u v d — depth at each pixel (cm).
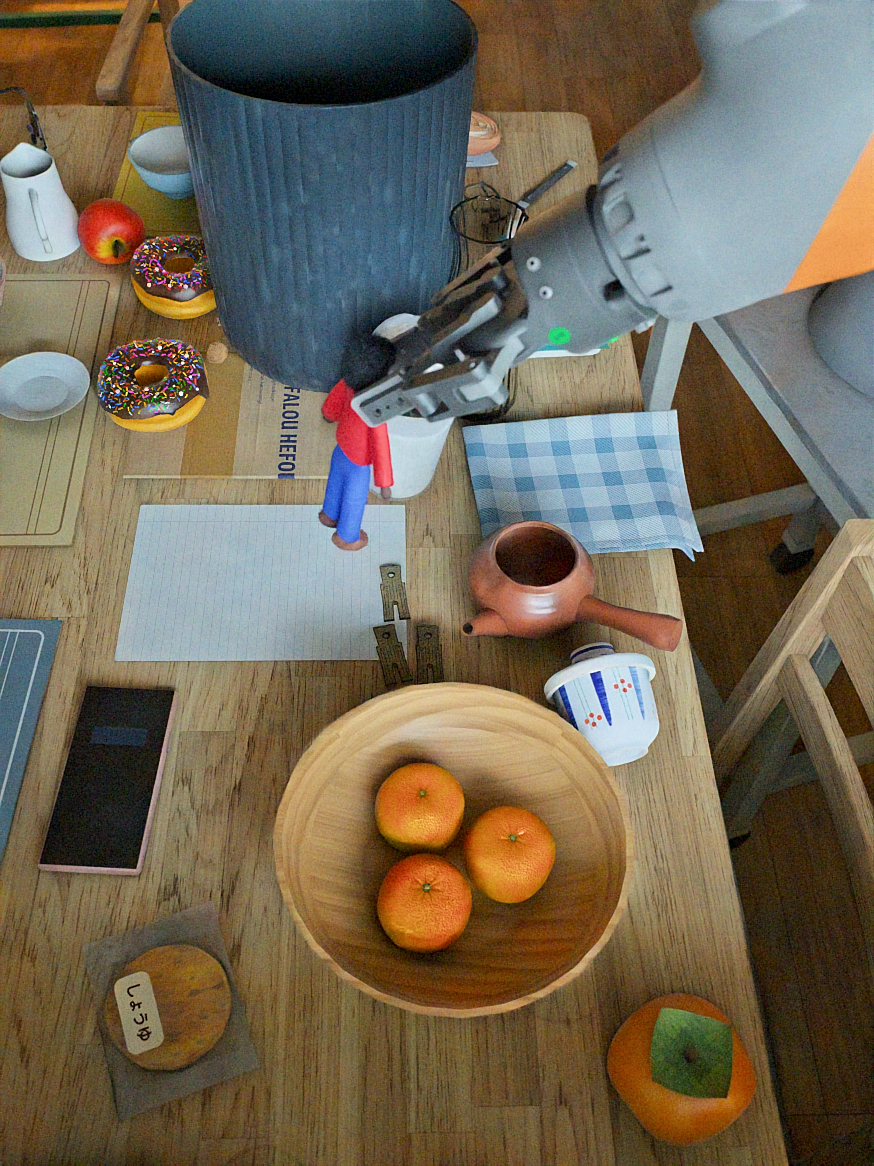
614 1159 72.6
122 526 102.6
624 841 78.9
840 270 52.7
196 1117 73.4
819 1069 145.8
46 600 97.5
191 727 90.5
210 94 88.2
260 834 85.2
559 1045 76.7
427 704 86.3
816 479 114.7
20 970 78.6
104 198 122.1
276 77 107.8
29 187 118.6
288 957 79.7
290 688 92.9
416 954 78.7
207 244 103.4
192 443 108.3
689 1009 72.9
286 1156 72.1
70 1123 72.9
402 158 91.5
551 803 84.8
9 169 121.3
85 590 98.2
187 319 119.6
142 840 83.6
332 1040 76.4
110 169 135.3
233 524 102.9
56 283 121.9
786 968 153.5
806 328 123.3
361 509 72.6
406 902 76.4
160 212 129.9
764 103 48.6
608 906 77.1
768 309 125.0
